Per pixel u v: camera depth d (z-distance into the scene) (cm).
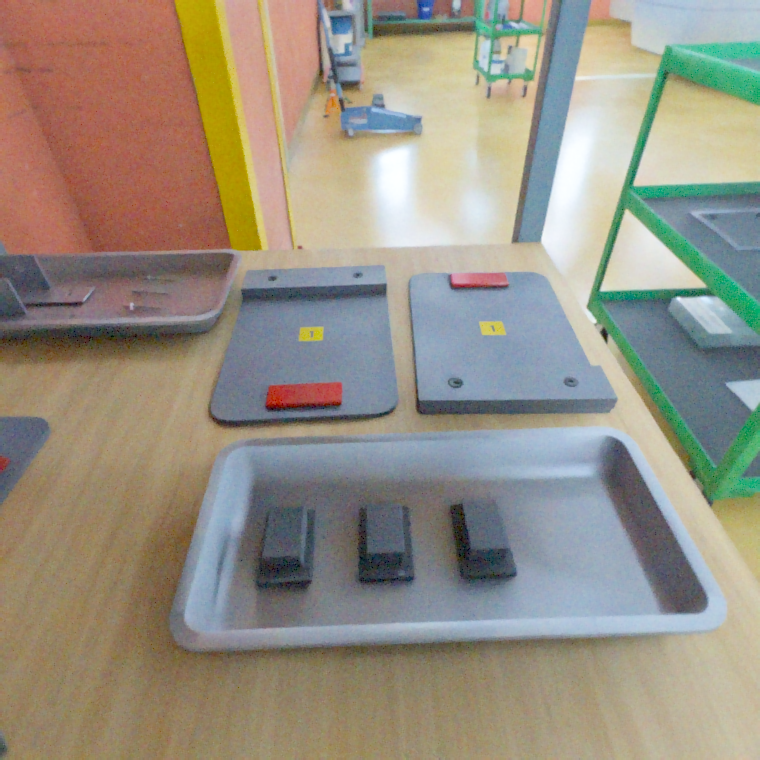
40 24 69.6
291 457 33.3
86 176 82.6
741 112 398.3
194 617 25.3
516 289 52.2
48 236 78.4
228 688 24.8
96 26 69.8
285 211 120.7
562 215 256.0
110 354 45.7
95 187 83.7
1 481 34.2
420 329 47.0
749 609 27.3
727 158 316.5
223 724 23.6
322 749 22.8
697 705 24.0
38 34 70.3
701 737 23.0
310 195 283.5
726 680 24.7
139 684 25.0
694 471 112.1
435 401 38.0
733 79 97.0
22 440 37.0
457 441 33.0
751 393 126.2
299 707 24.1
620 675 24.9
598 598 27.6
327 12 555.4
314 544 29.8
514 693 24.4
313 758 22.6
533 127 54.8
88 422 39.0
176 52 71.9
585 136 360.3
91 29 70.0
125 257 55.4
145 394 41.4
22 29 69.9
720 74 100.5
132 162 81.3
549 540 30.4
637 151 130.8
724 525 118.2
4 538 31.4
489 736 23.1
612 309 157.6
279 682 24.9
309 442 33.0
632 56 603.5
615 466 33.1
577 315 49.2
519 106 431.7
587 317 48.9
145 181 83.3
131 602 28.1
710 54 119.0
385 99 461.7
